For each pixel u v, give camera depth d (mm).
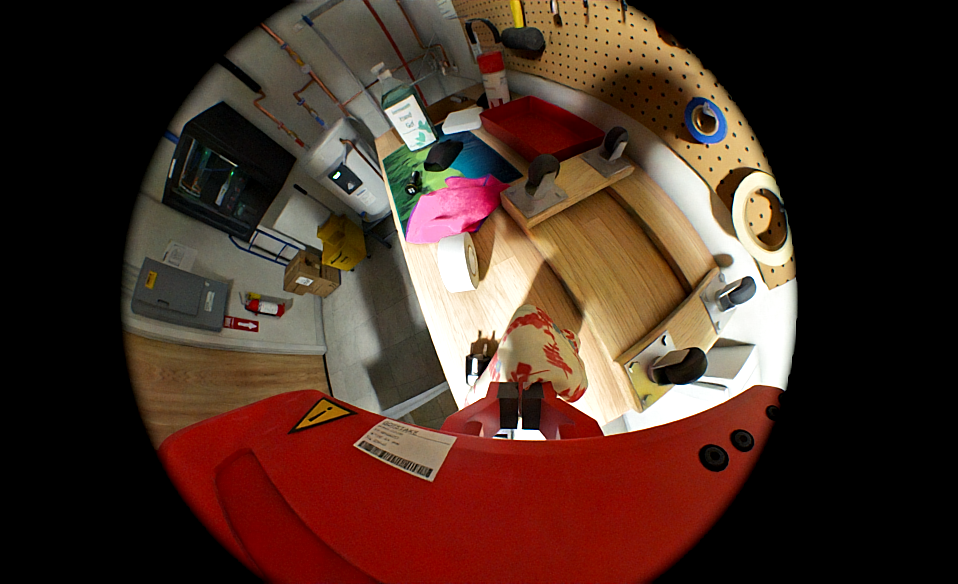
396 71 609
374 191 1019
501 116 338
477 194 282
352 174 823
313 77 409
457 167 356
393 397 1216
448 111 450
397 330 1325
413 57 554
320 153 638
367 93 639
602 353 199
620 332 182
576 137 273
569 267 222
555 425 53
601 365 196
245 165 426
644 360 147
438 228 320
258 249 1159
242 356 815
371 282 1531
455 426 53
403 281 1406
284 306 1202
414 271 326
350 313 1547
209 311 583
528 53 207
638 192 199
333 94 582
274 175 610
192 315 452
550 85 263
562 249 230
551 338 125
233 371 703
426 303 302
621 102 148
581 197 225
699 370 80
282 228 1190
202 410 372
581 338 213
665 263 182
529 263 260
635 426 426
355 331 1477
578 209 249
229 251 854
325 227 1253
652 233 187
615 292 193
